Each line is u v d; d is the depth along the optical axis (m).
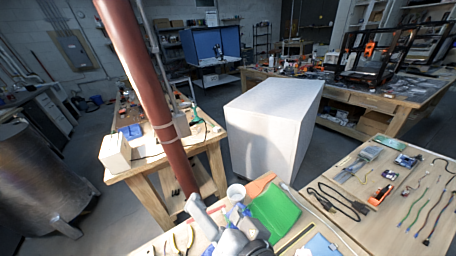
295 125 1.000
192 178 0.850
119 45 0.457
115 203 1.659
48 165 1.191
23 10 3.267
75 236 1.361
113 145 0.784
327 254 0.438
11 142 1.006
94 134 2.999
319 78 2.255
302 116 1.014
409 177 0.626
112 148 0.762
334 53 2.724
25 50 3.506
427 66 2.024
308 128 1.440
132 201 1.661
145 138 1.051
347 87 1.856
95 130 3.138
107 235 1.387
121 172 0.793
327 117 2.317
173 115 0.669
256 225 0.223
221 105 3.664
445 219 0.489
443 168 0.648
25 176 1.067
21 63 3.331
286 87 1.526
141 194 0.957
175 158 0.724
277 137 1.131
